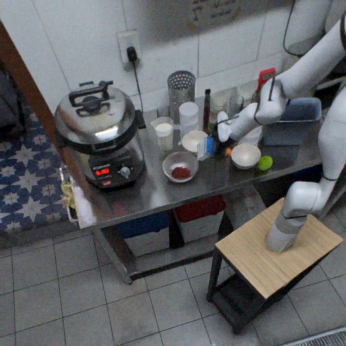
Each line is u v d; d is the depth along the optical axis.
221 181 1.227
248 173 1.237
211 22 1.217
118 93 1.071
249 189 1.886
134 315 1.824
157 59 1.264
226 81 1.448
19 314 1.872
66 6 1.052
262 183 2.021
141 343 1.745
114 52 1.196
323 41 0.641
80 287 1.931
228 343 1.718
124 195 1.222
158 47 1.228
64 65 1.187
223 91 1.388
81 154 1.070
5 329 1.835
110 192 1.233
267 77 1.392
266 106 0.802
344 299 1.803
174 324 1.785
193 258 1.981
